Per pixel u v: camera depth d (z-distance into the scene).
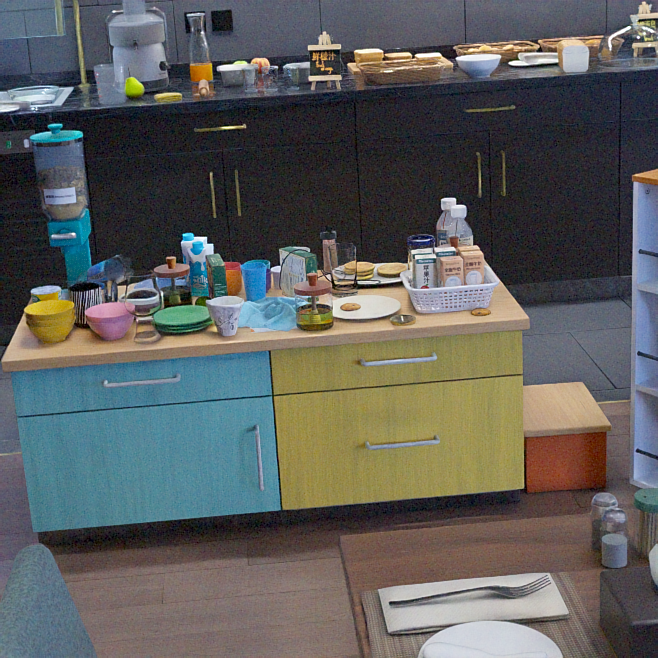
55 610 1.486
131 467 3.340
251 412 3.322
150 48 5.008
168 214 4.926
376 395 3.336
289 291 3.558
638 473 3.406
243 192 4.924
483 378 3.348
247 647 2.927
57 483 3.337
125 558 3.364
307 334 3.252
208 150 4.866
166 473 3.353
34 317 3.262
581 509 3.475
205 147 4.861
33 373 3.243
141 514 3.382
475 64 4.875
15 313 4.993
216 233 4.963
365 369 3.312
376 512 3.511
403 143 4.917
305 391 3.317
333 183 4.942
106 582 3.249
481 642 1.485
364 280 3.636
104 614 3.101
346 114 4.867
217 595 3.155
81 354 3.208
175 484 3.365
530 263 5.102
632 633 1.389
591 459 3.564
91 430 3.301
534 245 5.081
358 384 3.323
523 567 1.665
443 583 1.617
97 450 3.319
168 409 3.301
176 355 3.226
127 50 4.996
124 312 3.355
